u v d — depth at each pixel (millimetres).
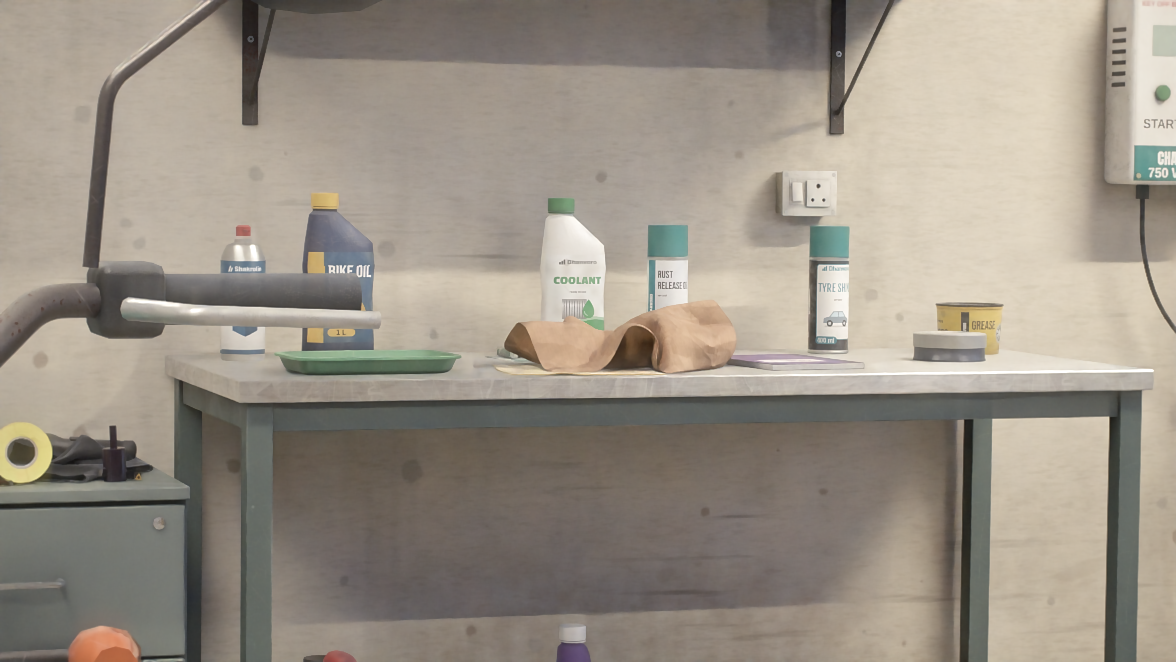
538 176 4586
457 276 4553
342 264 4339
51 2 4333
